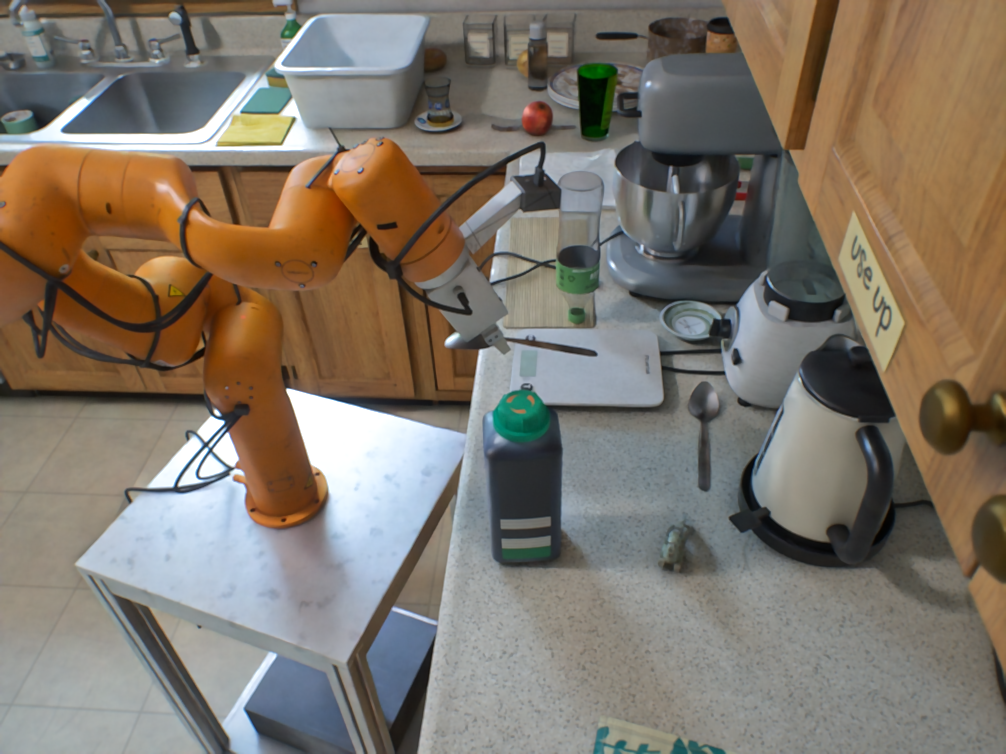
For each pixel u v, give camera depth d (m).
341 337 2.180
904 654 0.830
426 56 2.143
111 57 2.230
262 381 0.992
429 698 0.813
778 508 0.912
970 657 0.825
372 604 1.061
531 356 1.186
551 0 2.125
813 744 0.765
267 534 1.155
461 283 0.809
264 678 1.543
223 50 2.260
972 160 0.345
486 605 0.892
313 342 2.209
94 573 1.120
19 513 2.203
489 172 0.715
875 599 0.880
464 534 0.965
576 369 1.160
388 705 1.493
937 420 0.312
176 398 2.533
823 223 0.542
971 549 0.336
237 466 1.216
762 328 1.052
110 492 2.249
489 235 0.809
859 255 0.472
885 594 0.884
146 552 1.139
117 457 2.351
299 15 2.186
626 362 1.166
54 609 1.967
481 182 1.848
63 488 2.267
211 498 1.211
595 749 0.768
